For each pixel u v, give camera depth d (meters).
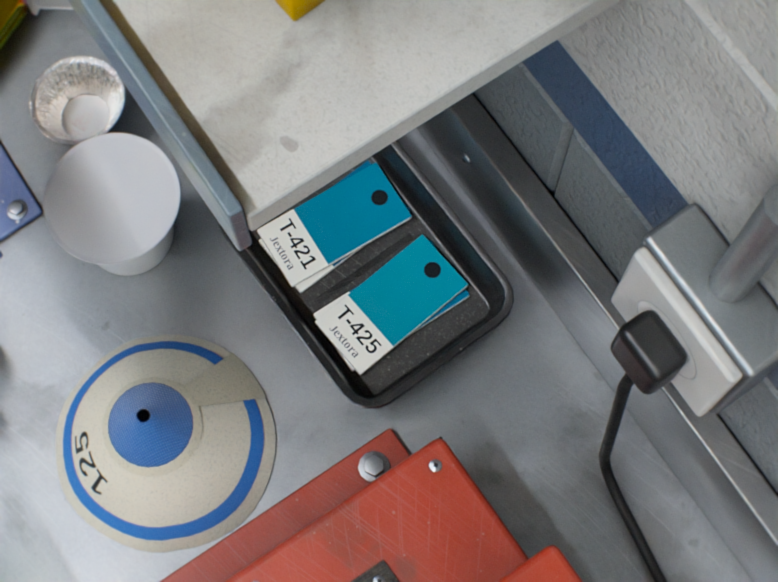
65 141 0.997
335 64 0.563
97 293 0.995
